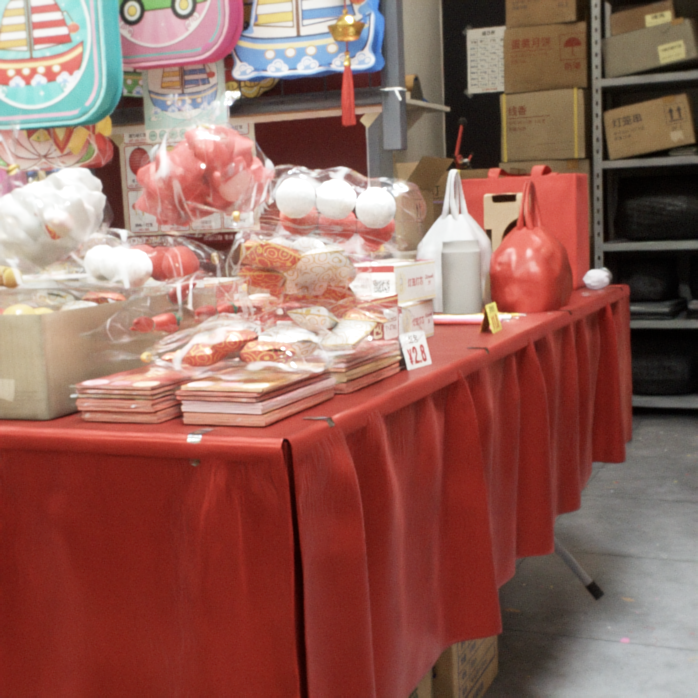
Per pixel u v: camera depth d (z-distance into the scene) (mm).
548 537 1844
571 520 3389
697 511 3432
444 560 1464
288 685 1054
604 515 3428
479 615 1486
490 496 1611
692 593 2729
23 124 1738
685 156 4716
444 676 2030
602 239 4887
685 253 5216
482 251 2205
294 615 1034
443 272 2072
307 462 1057
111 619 1124
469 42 5480
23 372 1171
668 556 3015
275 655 1059
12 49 1729
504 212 2462
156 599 1104
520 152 5068
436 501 1389
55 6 1692
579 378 2185
